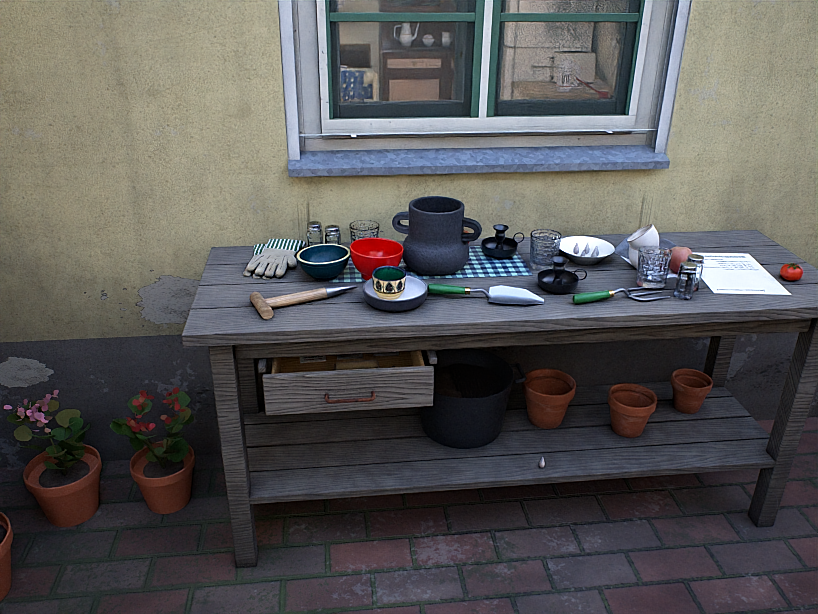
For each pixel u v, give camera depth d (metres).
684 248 2.071
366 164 2.208
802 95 2.294
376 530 2.304
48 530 2.288
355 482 2.110
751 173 2.392
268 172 2.205
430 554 2.215
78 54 2.000
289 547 2.234
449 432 2.231
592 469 2.174
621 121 2.297
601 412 2.442
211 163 2.173
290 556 2.202
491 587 2.103
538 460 2.210
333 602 2.049
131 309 2.351
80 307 2.327
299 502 2.415
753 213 2.459
